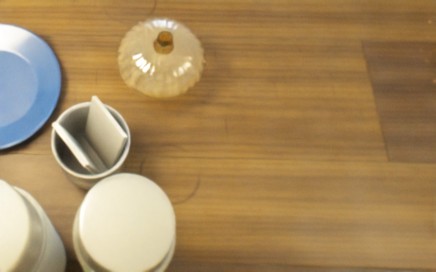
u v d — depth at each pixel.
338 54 0.687
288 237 0.586
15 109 0.654
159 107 0.658
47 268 0.432
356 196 0.604
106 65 0.686
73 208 0.604
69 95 0.668
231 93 0.665
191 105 0.659
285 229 0.589
